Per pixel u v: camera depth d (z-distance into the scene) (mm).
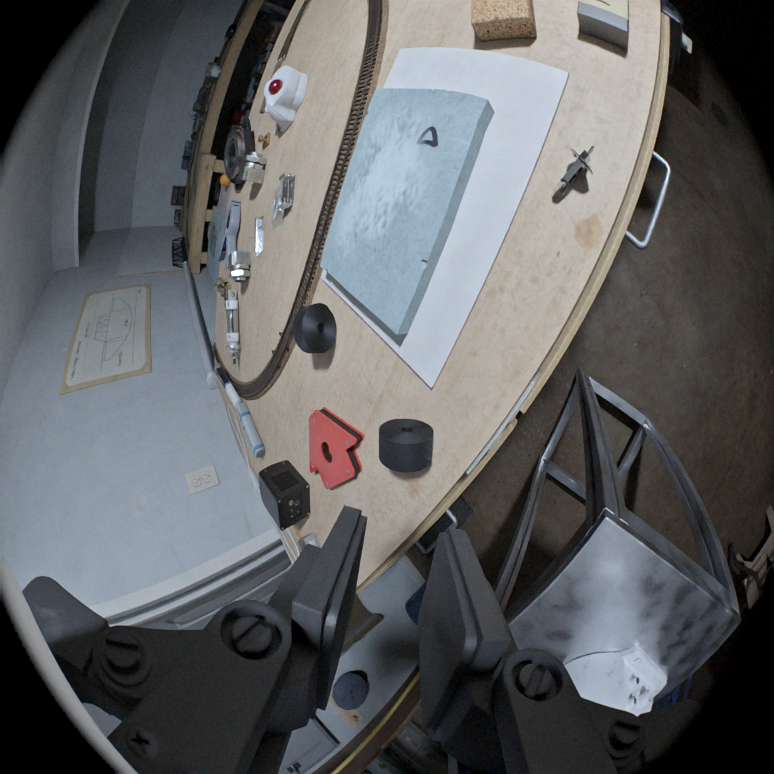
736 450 306
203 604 606
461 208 203
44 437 320
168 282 1257
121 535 402
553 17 84
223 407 908
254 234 511
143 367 794
